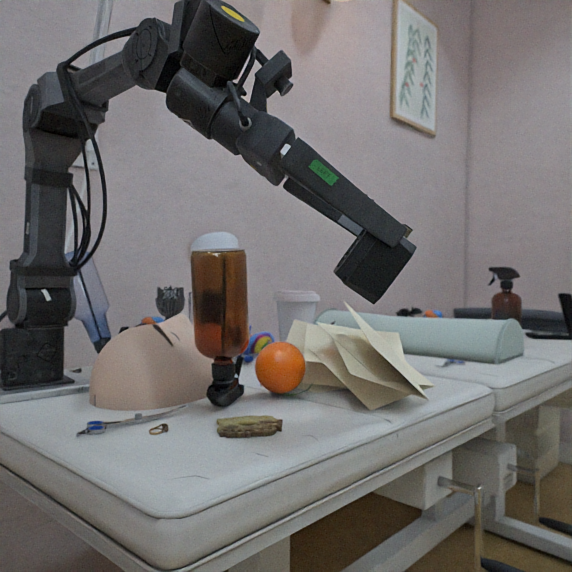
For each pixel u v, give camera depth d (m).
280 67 0.492
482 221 2.612
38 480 0.547
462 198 2.630
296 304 1.041
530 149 2.461
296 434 0.579
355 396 0.769
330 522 1.733
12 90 1.054
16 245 1.061
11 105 1.053
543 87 2.427
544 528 1.732
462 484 0.824
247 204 1.531
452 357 1.147
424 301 2.353
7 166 1.047
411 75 2.196
